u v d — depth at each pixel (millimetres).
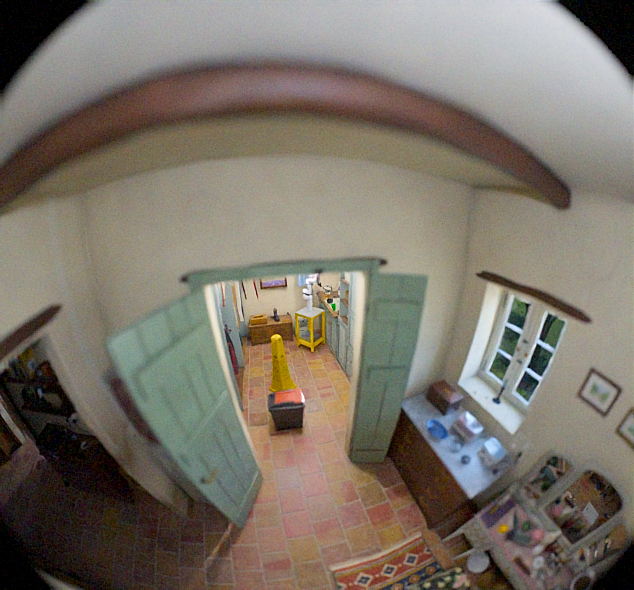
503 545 575
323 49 239
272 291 4473
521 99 231
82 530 610
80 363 735
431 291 1576
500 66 164
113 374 925
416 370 1869
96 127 200
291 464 2082
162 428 776
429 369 1922
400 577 893
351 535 1342
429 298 1596
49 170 199
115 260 928
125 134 259
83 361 763
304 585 892
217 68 235
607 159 198
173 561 849
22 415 849
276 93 298
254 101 301
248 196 1036
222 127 564
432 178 1239
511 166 485
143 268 1003
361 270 1330
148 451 1172
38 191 356
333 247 1262
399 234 1335
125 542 801
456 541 1087
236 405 1555
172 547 980
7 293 275
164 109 249
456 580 574
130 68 147
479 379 1764
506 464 1051
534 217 918
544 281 935
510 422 1238
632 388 327
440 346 1843
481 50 146
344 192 1153
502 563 485
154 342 774
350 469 2021
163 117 262
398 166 1154
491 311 1523
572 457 609
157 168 813
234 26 146
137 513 1161
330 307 3926
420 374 1910
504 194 1089
